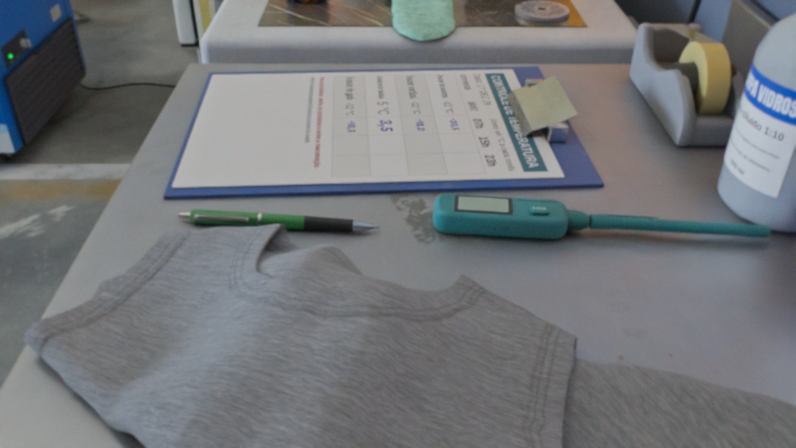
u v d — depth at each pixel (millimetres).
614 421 360
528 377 374
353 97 682
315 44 795
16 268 1849
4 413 376
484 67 746
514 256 489
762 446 343
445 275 472
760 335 427
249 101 674
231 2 891
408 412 339
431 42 796
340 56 802
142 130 2471
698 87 615
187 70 744
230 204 539
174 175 567
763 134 490
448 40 797
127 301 436
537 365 381
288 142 609
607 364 388
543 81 676
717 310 445
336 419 325
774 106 477
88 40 3156
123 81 2803
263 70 745
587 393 372
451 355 374
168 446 319
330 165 578
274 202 542
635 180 571
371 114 653
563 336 404
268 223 509
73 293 455
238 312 392
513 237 507
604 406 367
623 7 1125
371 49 798
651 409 364
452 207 506
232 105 667
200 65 755
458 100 678
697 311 444
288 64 758
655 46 703
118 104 2636
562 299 453
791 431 345
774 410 354
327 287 397
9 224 2009
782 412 353
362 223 506
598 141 623
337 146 604
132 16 3413
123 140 2412
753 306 448
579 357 412
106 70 2889
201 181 557
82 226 2003
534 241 503
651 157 601
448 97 684
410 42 796
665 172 581
